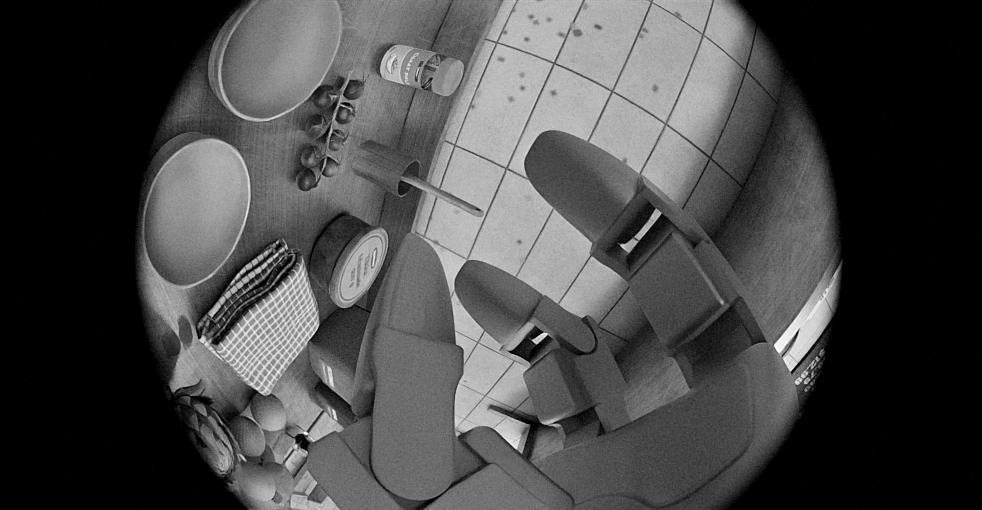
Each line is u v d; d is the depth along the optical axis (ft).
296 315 1.037
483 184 1.689
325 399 1.907
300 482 2.106
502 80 1.385
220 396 0.793
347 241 1.329
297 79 0.630
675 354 0.209
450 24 1.233
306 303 1.082
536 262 1.809
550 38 1.200
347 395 1.665
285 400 1.492
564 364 0.310
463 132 1.581
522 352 0.379
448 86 1.075
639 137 1.303
